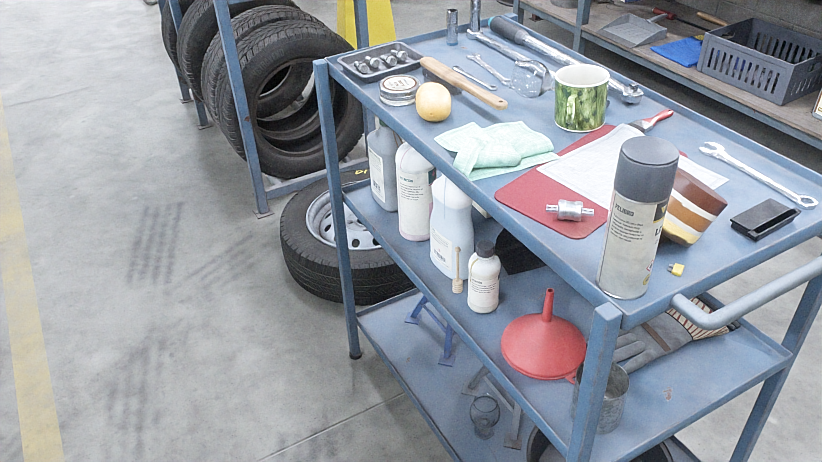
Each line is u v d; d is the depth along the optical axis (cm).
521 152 109.7
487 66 138.7
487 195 99.4
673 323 122.5
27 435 175.7
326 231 237.7
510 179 105.9
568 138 115.5
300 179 252.3
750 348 120.1
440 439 155.8
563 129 118.0
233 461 167.8
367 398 182.2
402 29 395.7
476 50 146.7
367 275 201.4
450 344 172.5
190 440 173.1
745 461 138.0
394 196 153.2
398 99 125.6
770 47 285.5
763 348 120.0
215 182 269.9
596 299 83.4
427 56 144.9
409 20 407.0
